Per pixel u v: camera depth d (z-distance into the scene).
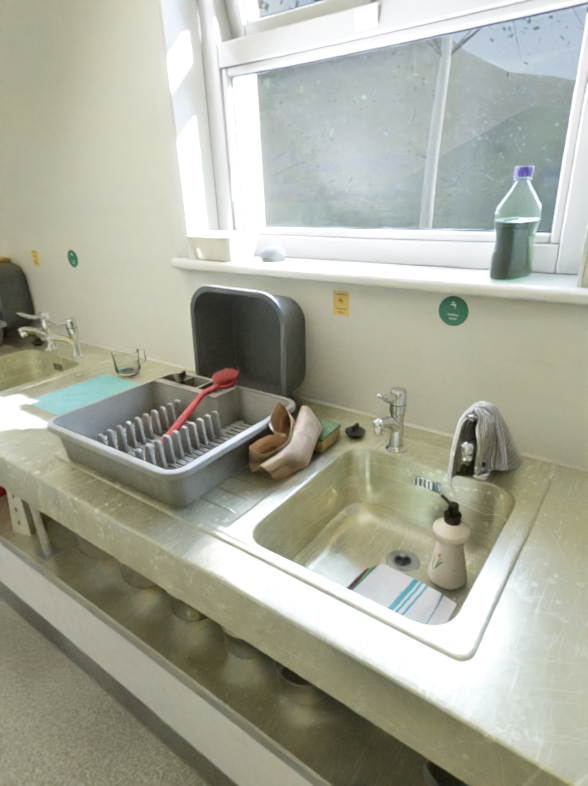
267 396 1.195
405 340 1.151
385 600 0.905
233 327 1.453
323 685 0.693
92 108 1.513
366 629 0.671
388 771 0.964
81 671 1.653
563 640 0.646
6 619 1.866
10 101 1.745
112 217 1.629
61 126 1.627
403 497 1.099
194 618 1.294
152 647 1.240
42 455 1.148
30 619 1.833
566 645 0.639
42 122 1.679
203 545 0.839
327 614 0.696
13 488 1.170
